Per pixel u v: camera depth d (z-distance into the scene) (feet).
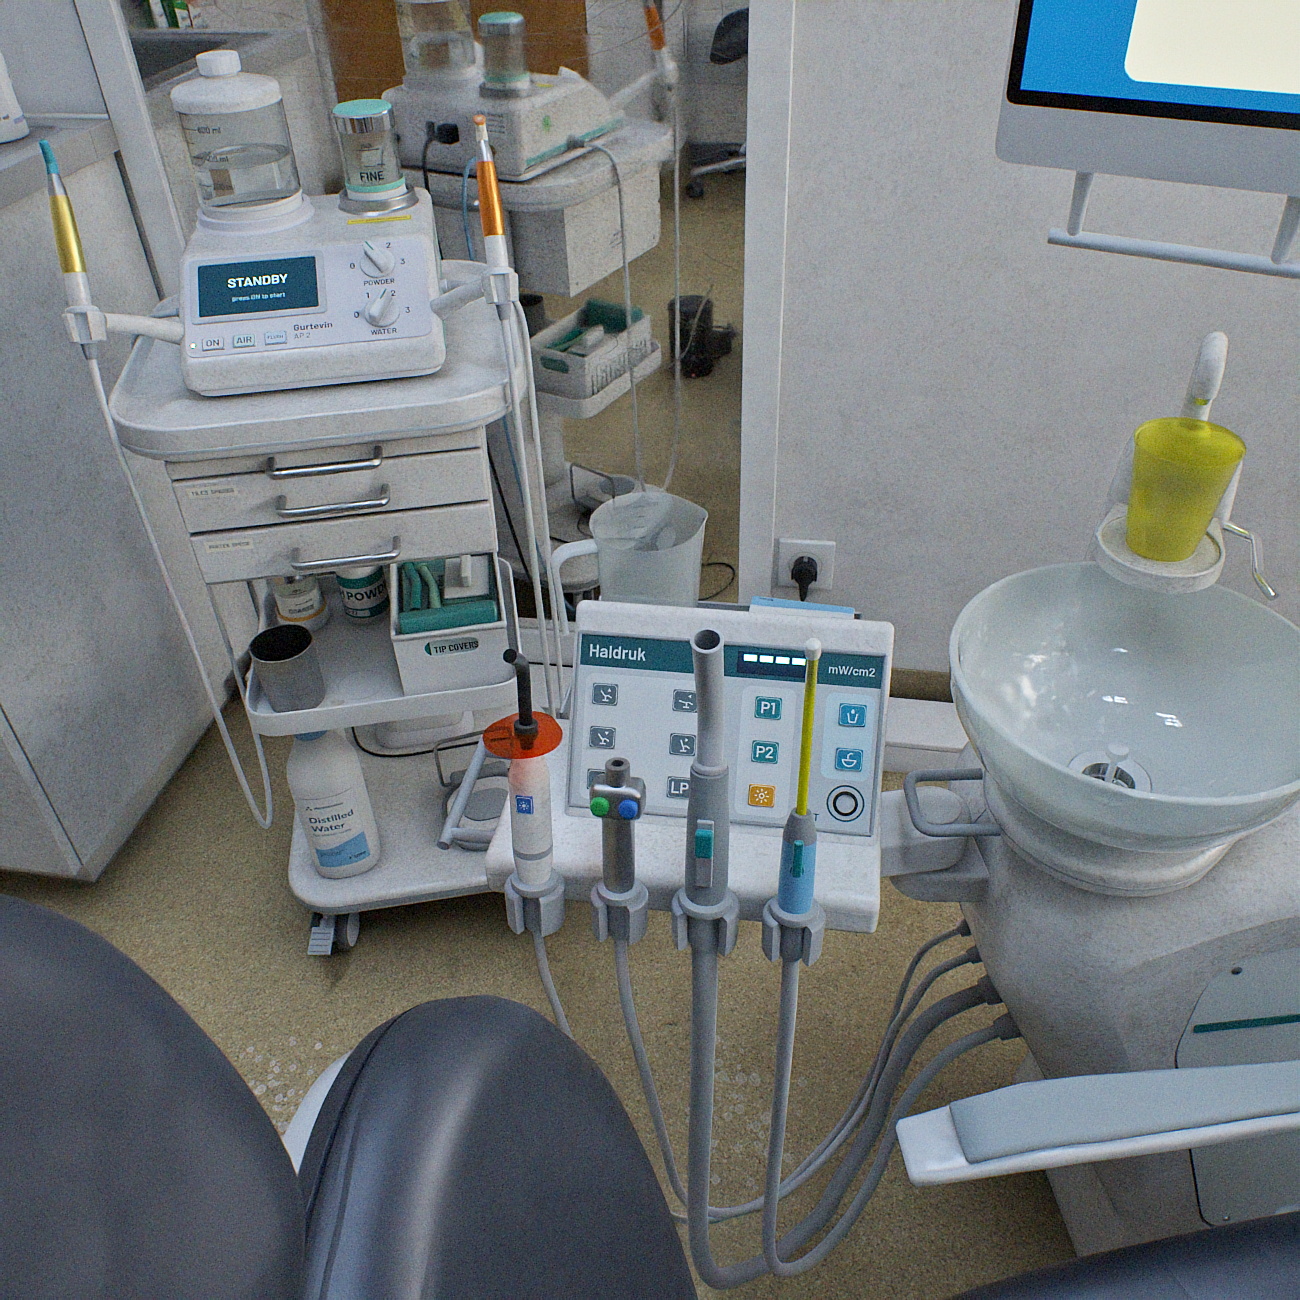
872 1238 4.009
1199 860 2.495
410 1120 1.358
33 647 4.697
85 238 4.791
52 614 4.793
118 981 0.826
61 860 5.036
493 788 5.091
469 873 4.866
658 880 2.442
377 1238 1.250
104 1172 0.791
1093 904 2.609
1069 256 4.500
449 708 4.286
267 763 6.033
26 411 4.540
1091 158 1.881
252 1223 0.900
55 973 0.774
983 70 4.156
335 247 3.674
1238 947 2.619
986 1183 4.148
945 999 3.293
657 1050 4.619
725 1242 4.015
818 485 5.339
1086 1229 3.829
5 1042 0.731
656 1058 4.591
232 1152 0.898
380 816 5.148
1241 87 1.720
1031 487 5.145
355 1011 4.811
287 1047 4.686
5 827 4.957
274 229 3.797
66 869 5.073
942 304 4.709
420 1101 1.380
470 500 3.735
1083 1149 2.401
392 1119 1.354
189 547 5.747
